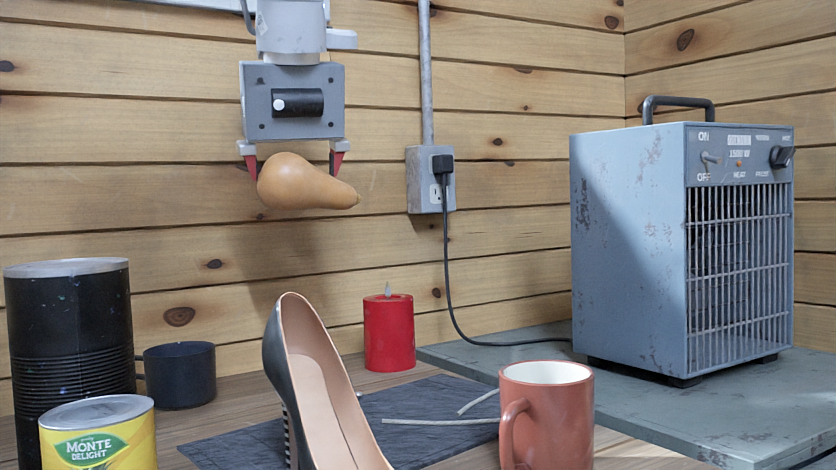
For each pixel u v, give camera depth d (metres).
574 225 0.969
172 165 0.915
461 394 0.819
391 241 1.104
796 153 1.112
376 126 1.080
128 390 0.606
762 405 0.783
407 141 1.113
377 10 1.072
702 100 0.970
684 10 1.267
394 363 0.942
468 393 0.822
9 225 0.811
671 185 0.828
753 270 0.908
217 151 0.944
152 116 0.895
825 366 0.933
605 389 0.864
